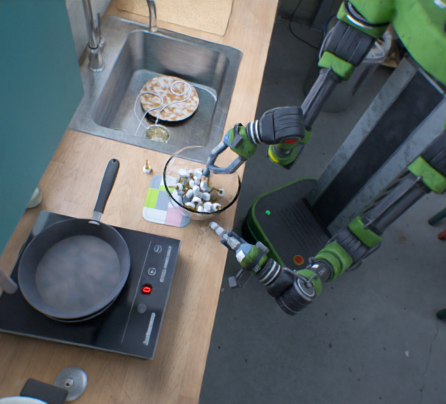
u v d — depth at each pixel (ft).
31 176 1.709
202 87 5.254
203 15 5.061
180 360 3.081
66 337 2.861
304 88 8.901
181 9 5.049
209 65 4.998
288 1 9.955
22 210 1.705
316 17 9.804
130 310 3.015
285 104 8.711
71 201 3.575
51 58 1.629
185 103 5.054
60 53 1.698
